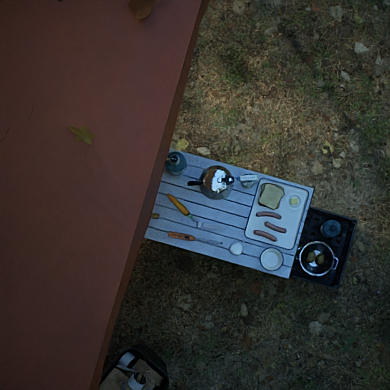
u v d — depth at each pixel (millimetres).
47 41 2146
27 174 2115
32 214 2126
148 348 4209
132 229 2194
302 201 3564
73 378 2157
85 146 2171
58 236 2150
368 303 4245
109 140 2189
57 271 2153
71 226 2159
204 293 4264
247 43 4375
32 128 2125
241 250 3506
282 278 4263
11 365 2127
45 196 2134
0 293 2114
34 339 2142
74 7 2170
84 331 2166
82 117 2171
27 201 2119
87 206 2169
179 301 4262
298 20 4381
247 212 3579
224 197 3539
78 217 2164
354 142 4318
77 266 2165
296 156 4320
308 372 4220
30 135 2122
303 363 4225
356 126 4325
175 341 4244
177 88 2255
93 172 2175
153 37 2227
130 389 3760
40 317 2145
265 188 3557
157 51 2226
